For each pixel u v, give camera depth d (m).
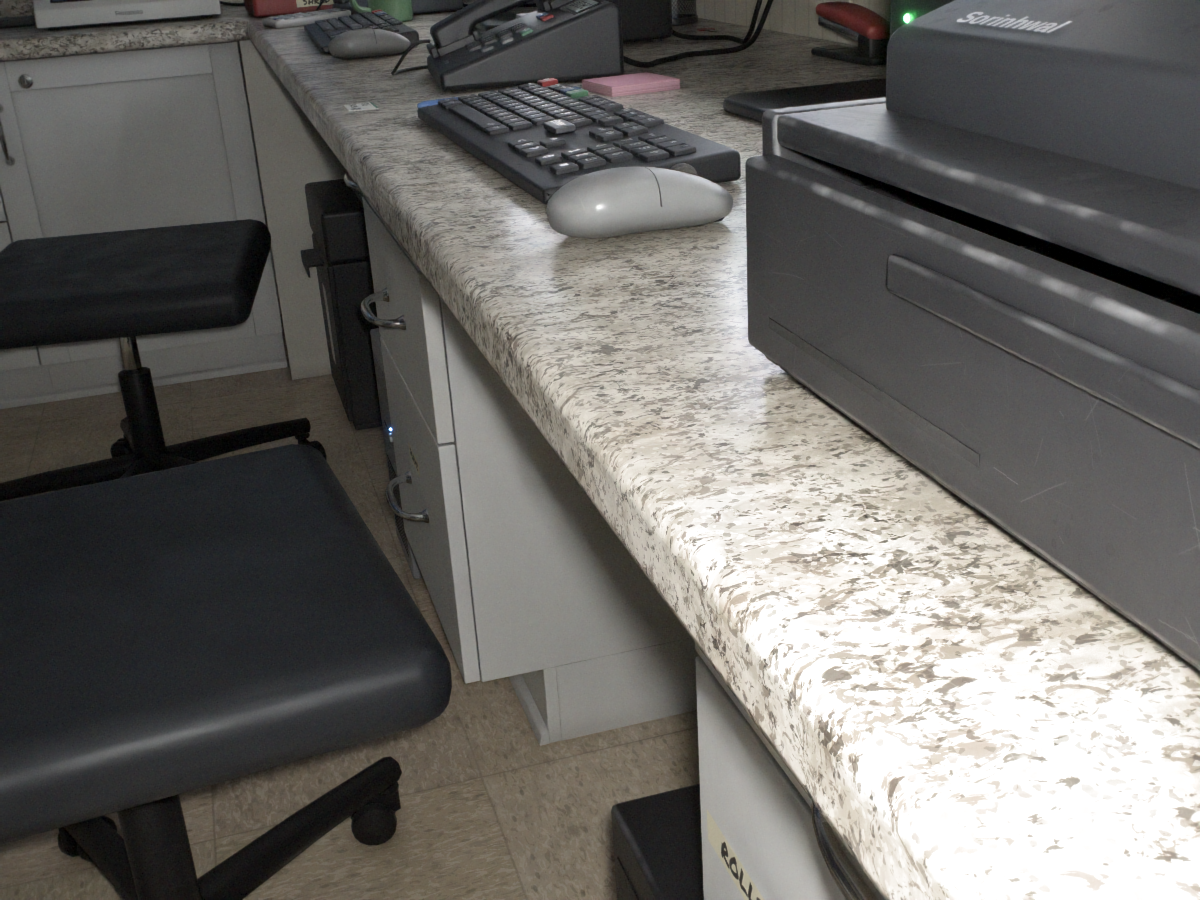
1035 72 0.402
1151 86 0.355
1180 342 0.284
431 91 1.437
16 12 2.973
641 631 1.585
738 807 0.619
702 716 0.650
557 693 1.581
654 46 1.732
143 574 1.069
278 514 1.162
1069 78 0.387
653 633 1.592
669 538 0.422
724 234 0.765
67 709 0.890
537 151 0.956
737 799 0.618
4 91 2.562
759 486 0.440
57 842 1.483
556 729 1.599
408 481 1.728
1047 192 0.351
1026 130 0.411
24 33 2.633
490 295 0.676
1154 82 0.354
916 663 0.335
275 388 2.871
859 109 0.497
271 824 1.491
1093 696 0.318
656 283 0.677
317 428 2.633
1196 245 0.296
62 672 0.935
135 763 0.870
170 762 0.878
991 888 0.262
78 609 1.020
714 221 0.779
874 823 0.301
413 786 1.541
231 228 2.252
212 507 1.184
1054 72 0.394
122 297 1.896
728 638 0.379
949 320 0.367
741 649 0.369
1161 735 0.302
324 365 2.926
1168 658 0.331
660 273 0.694
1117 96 0.368
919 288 0.379
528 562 1.506
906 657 0.338
